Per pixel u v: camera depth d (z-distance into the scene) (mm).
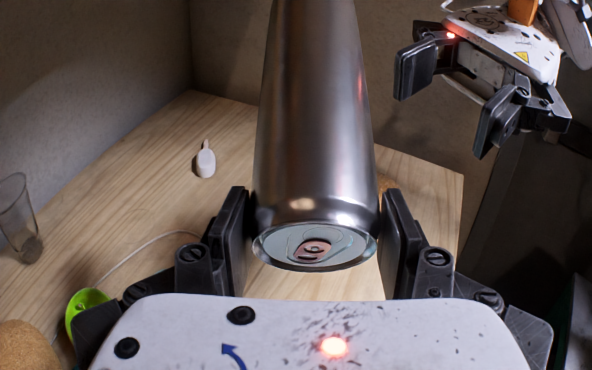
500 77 206
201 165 595
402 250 108
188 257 102
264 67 171
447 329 63
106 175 594
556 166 646
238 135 706
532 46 193
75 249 451
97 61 588
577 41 201
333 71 147
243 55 805
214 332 64
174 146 671
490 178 646
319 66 147
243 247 133
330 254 148
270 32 180
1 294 352
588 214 636
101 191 558
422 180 619
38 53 438
